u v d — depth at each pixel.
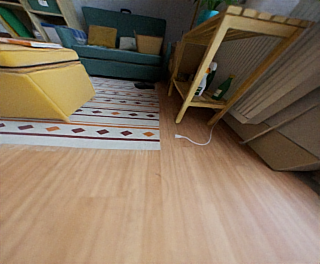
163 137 0.602
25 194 0.317
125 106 0.862
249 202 0.367
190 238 0.279
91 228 0.274
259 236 0.297
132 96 1.062
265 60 0.414
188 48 0.889
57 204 0.306
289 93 0.398
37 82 0.402
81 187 0.349
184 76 2.086
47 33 1.392
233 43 0.704
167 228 0.290
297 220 0.339
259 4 0.297
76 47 1.180
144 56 1.258
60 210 0.296
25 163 0.394
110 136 0.556
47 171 0.379
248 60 0.578
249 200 0.373
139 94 1.133
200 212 0.328
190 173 0.434
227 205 0.352
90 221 0.285
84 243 0.252
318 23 0.335
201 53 0.921
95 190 0.346
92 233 0.267
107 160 0.442
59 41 1.462
